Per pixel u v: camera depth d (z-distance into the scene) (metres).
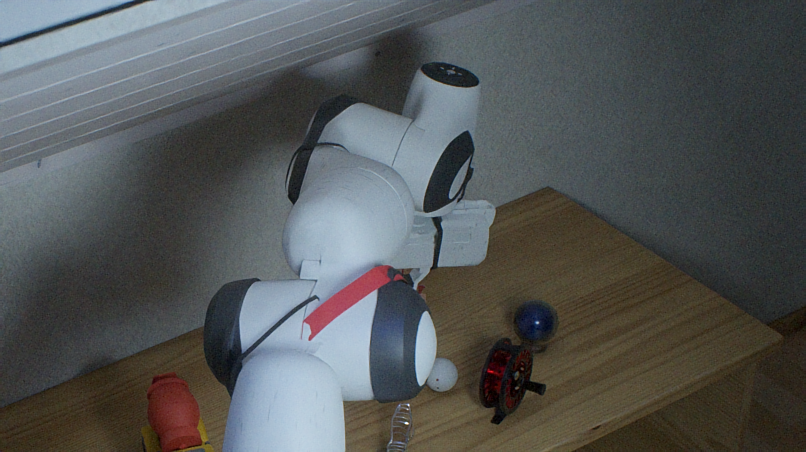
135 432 2.017
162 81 1.615
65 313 2.065
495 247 2.284
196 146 2.041
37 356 2.076
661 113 2.460
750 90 2.541
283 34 1.613
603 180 2.468
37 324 2.050
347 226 1.481
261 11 1.386
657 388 2.002
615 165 2.465
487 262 2.255
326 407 1.385
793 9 2.499
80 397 2.084
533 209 2.356
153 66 1.473
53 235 1.996
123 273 2.081
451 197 1.809
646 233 2.583
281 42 1.680
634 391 2.001
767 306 2.854
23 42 1.080
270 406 1.376
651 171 2.515
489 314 2.156
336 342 1.440
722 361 2.034
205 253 2.135
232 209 2.121
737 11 2.435
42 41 1.087
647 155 2.491
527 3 2.197
